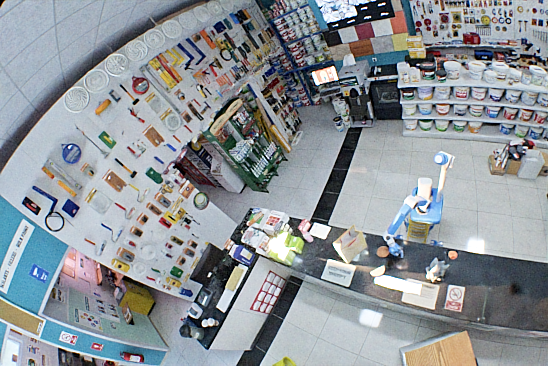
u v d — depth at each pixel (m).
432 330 1.714
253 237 2.455
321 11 3.210
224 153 3.959
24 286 1.262
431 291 1.322
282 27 4.407
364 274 1.727
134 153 2.501
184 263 3.396
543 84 1.293
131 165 2.548
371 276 1.682
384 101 4.230
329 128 5.074
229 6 3.250
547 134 1.626
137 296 3.754
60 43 1.035
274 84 4.504
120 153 2.394
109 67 1.988
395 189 3.165
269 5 4.384
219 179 4.880
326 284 2.299
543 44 1.388
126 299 3.536
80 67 1.888
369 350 1.947
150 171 2.691
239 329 2.351
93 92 1.904
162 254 2.982
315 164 4.490
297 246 2.116
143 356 2.557
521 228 1.636
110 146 2.239
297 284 3.006
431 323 1.772
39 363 2.055
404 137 3.709
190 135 3.258
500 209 1.970
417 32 3.299
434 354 1.124
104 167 2.234
